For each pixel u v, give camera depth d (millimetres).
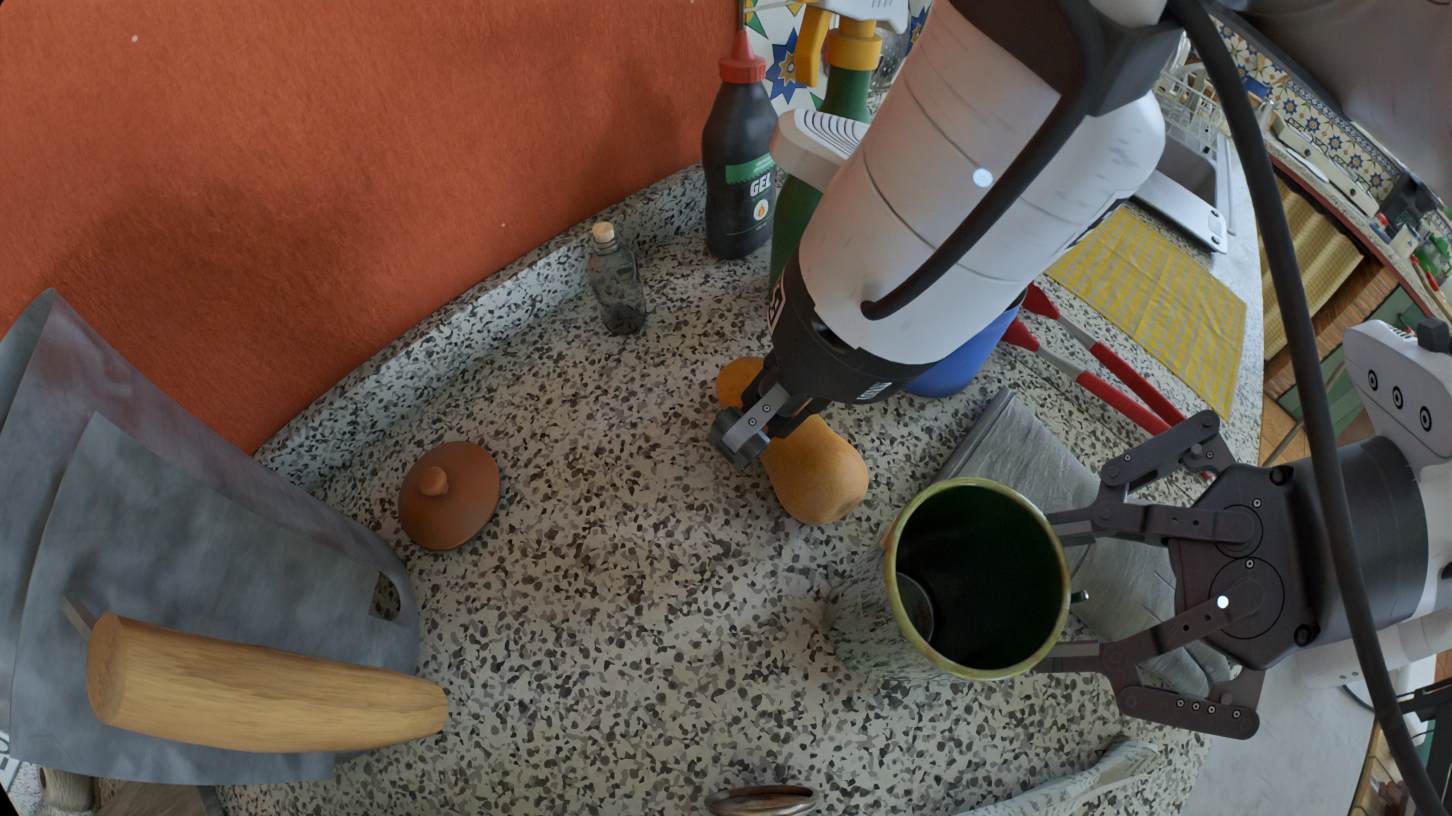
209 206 168
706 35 355
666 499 318
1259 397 364
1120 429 345
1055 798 181
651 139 395
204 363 208
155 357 175
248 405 249
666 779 221
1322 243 999
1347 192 866
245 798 167
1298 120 1059
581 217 397
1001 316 284
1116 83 54
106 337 140
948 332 140
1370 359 84
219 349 213
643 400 361
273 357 250
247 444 260
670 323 404
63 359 65
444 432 344
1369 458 80
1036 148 71
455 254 327
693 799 215
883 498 318
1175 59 556
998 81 75
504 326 383
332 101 194
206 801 146
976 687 246
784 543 301
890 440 343
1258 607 102
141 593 73
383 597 270
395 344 323
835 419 352
